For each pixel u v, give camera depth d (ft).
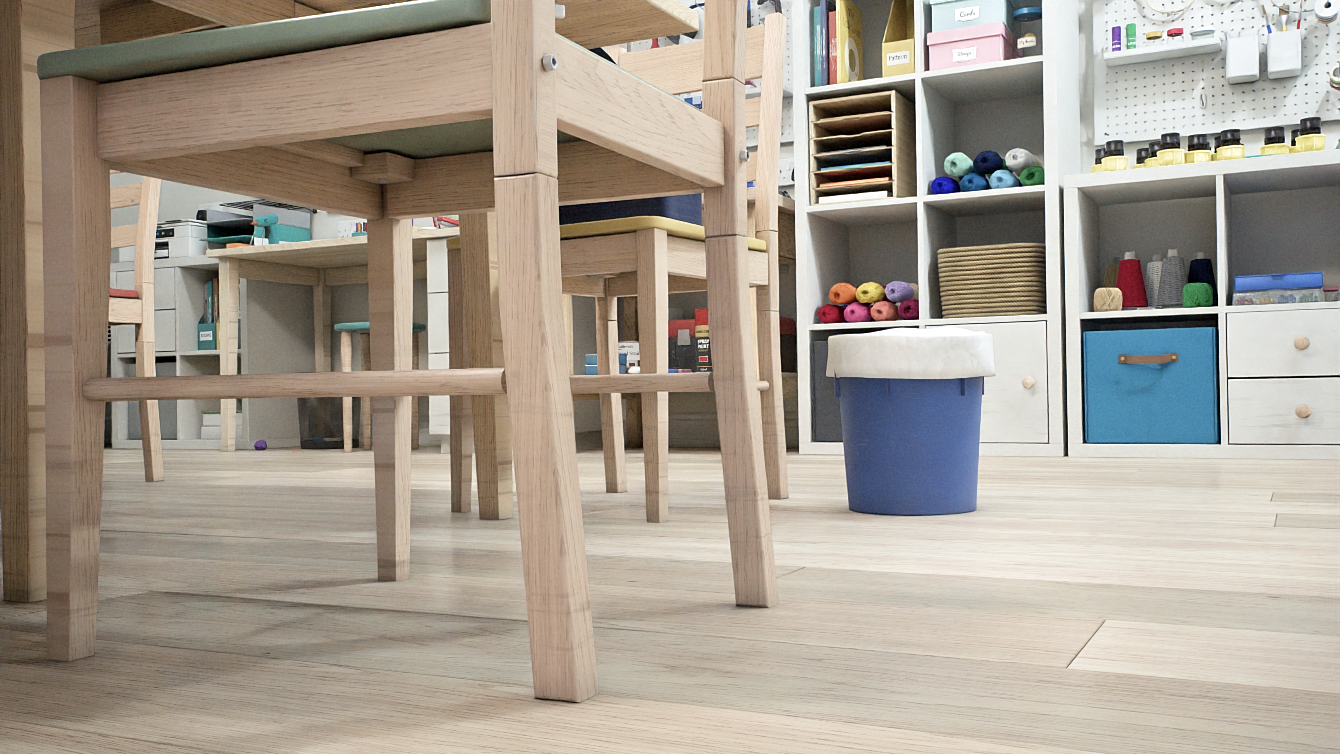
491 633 3.219
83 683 2.746
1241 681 2.585
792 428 13.347
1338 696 2.454
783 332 12.770
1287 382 9.997
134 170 3.199
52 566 3.002
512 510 6.219
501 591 3.893
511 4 2.533
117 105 3.009
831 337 6.270
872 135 11.801
